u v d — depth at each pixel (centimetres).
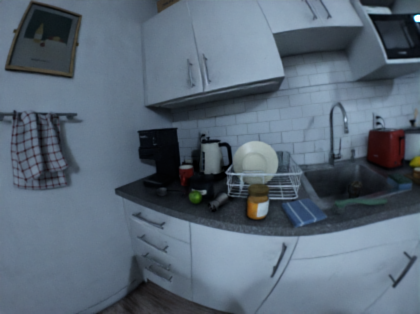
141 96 97.0
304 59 59.8
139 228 66.6
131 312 39.1
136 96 93.2
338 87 46.6
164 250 51.2
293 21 40.2
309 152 61.3
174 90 82.8
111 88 77.7
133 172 84.8
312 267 16.1
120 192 68.6
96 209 61.5
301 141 64.9
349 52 33.6
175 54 81.5
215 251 40.5
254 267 30.4
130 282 63.3
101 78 72.6
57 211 45.8
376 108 24.8
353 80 37.4
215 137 100.7
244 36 56.5
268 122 78.1
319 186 47.2
